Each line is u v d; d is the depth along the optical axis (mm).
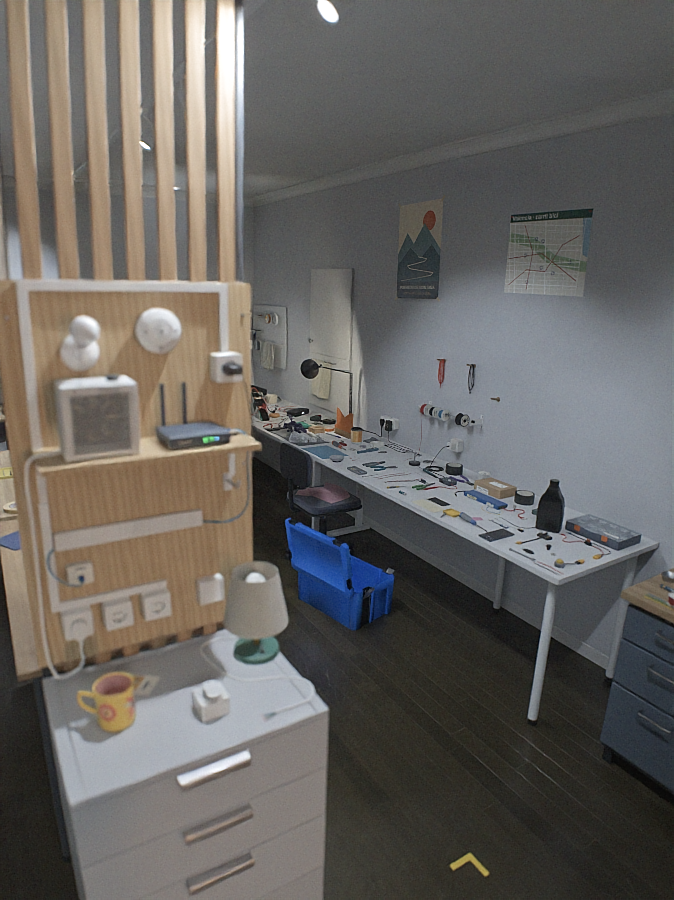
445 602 3467
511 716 2524
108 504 1452
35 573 1396
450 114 2722
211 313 1475
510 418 3224
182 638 1652
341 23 1793
